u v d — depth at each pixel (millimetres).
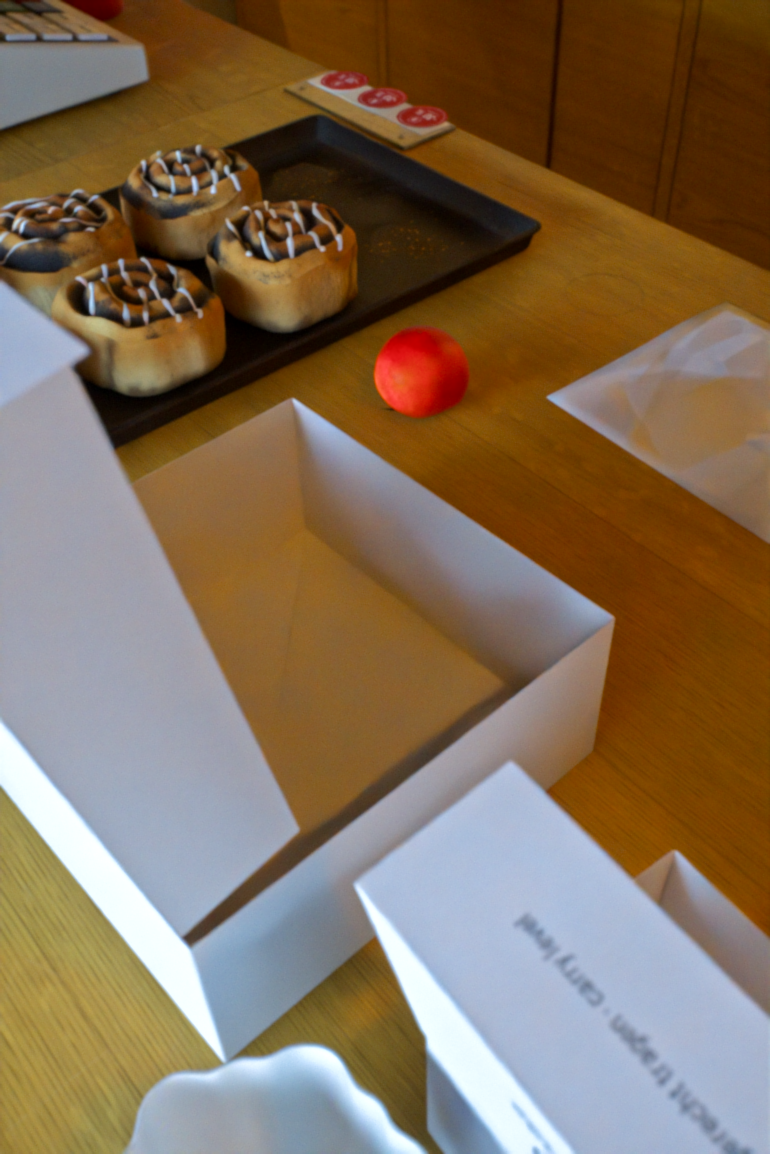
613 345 745
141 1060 424
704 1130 220
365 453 537
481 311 778
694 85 2210
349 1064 421
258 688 548
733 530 618
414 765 514
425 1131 404
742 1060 226
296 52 3145
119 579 249
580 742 501
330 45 3015
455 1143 378
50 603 238
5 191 922
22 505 220
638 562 603
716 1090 224
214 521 573
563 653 495
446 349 667
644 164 2397
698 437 674
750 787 502
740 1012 232
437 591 552
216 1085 350
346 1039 428
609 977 241
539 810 267
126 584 251
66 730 263
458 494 645
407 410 677
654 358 733
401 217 871
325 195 899
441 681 548
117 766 283
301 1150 376
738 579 592
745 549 608
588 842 260
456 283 801
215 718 300
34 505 222
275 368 728
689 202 2354
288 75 1074
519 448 673
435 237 848
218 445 546
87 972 449
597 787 504
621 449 670
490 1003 242
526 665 524
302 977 429
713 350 735
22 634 238
